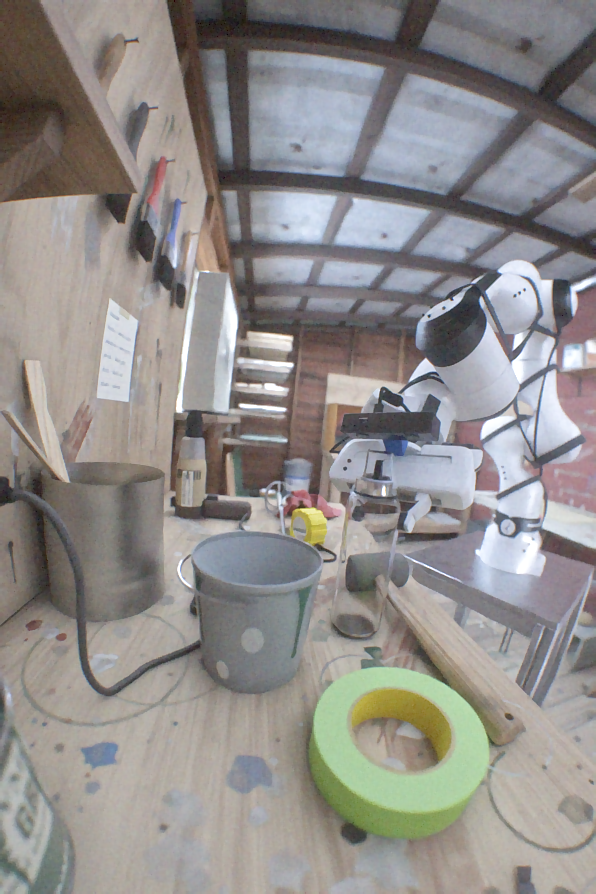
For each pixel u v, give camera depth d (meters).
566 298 0.500
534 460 0.654
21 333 0.265
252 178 1.063
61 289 0.318
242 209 1.333
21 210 0.217
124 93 0.300
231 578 0.330
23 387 0.282
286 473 3.168
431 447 0.385
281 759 0.178
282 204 1.346
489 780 0.153
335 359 3.503
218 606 0.232
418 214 1.410
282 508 0.780
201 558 0.290
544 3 0.327
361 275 2.182
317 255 1.719
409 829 0.118
